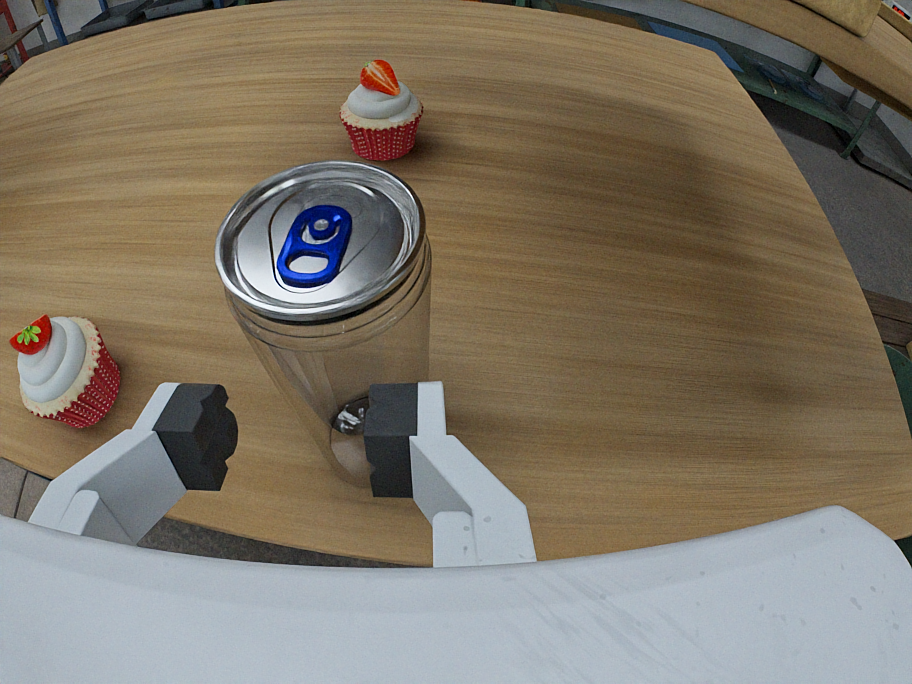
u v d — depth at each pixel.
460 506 0.068
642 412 0.261
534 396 0.263
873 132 2.061
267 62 0.468
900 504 0.226
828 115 1.743
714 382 0.274
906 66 0.060
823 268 0.342
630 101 0.453
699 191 0.376
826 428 0.259
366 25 0.529
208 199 0.337
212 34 0.531
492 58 0.482
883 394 0.275
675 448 0.250
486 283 0.303
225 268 0.102
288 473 0.232
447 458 0.074
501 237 0.326
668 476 0.241
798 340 0.296
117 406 0.242
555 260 0.318
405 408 0.085
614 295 0.305
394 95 0.324
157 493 0.078
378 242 0.112
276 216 0.116
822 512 0.051
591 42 0.540
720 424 0.259
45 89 0.488
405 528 0.222
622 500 0.233
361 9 0.566
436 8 0.573
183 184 0.347
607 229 0.338
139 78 0.467
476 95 0.430
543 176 0.366
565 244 0.326
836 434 0.256
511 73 0.463
